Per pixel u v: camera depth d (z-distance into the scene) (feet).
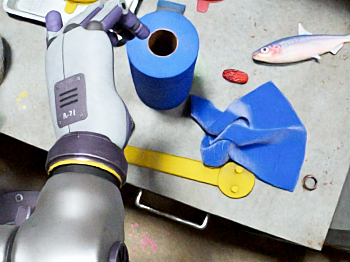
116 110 1.295
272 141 3.096
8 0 2.965
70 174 1.183
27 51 3.048
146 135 3.075
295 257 5.727
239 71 3.121
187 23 2.374
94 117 1.277
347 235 3.885
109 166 1.238
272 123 3.166
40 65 3.048
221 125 2.933
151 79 2.391
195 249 5.610
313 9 3.302
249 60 3.205
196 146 3.102
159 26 2.355
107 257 1.103
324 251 5.774
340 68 3.272
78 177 1.177
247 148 3.113
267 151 3.139
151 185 3.043
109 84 1.319
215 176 3.048
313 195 3.150
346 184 5.168
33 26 3.071
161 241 5.577
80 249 1.061
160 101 2.849
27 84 3.024
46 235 1.081
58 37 1.372
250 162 3.069
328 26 3.299
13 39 3.045
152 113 3.095
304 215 3.129
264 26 3.245
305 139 3.170
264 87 3.190
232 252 5.653
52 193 1.150
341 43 3.260
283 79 3.216
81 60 1.310
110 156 1.238
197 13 3.204
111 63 1.342
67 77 1.317
